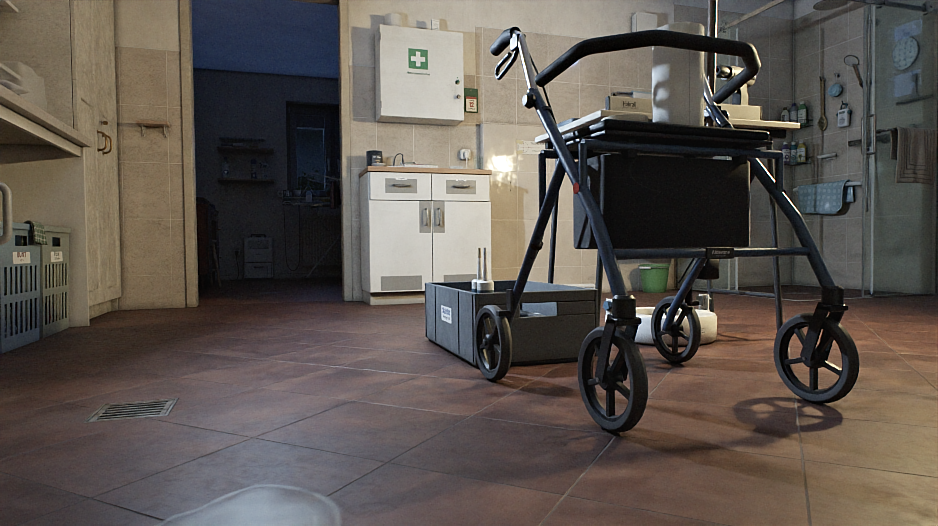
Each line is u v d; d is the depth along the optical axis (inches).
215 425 47.84
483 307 63.44
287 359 76.14
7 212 56.31
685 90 52.40
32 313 92.86
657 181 51.44
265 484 35.72
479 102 168.34
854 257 181.99
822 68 191.24
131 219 142.64
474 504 32.63
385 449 41.70
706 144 53.49
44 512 32.22
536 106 54.39
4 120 79.92
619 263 183.22
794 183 202.30
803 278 199.60
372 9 158.71
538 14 173.16
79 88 113.37
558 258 173.89
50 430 46.99
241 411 51.90
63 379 65.69
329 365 71.92
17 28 108.73
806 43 196.74
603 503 32.58
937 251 158.44
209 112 270.34
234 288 216.99
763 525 29.83
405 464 38.77
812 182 195.58
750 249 50.03
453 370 68.21
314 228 282.36
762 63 197.79
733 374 64.50
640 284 185.65
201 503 33.14
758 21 196.89
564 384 60.70
